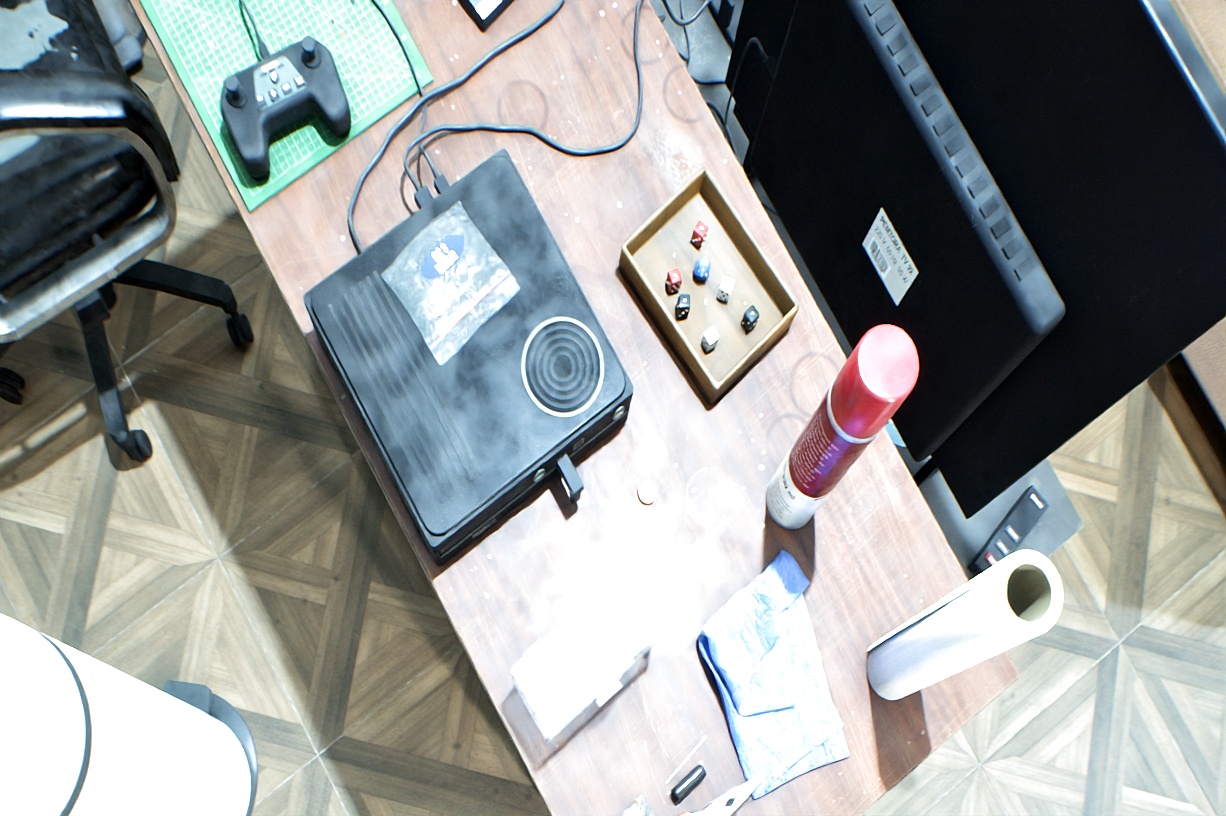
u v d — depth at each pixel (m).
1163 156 0.606
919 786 1.548
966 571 1.058
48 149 1.061
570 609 0.783
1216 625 1.602
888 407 0.590
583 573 0.786
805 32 0.816
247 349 1.547
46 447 1.514
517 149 0.815
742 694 0.751
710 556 0.794
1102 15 0.599
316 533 1.528
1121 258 0.670
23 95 0.902
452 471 0.732
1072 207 0.688
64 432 1.518
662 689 0.781
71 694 0.906
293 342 1.553
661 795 0.774
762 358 0.812
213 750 1.313
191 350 1.542
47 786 0.886
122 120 0.974
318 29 0.811
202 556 1.514
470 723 1.515
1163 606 1.600
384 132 0.810
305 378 1.549
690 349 0.777
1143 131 0.610
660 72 0.829
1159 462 1.622
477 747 1.512
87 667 0.983
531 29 0.820
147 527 1.513
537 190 0.813
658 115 0.826
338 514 1.532
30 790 0.882
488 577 0.781
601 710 0.777
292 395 1.545
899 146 0.777
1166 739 1.580
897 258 0.846
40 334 1.530
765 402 0.808
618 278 0.810
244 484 1.528
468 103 0.817
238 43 0.806
